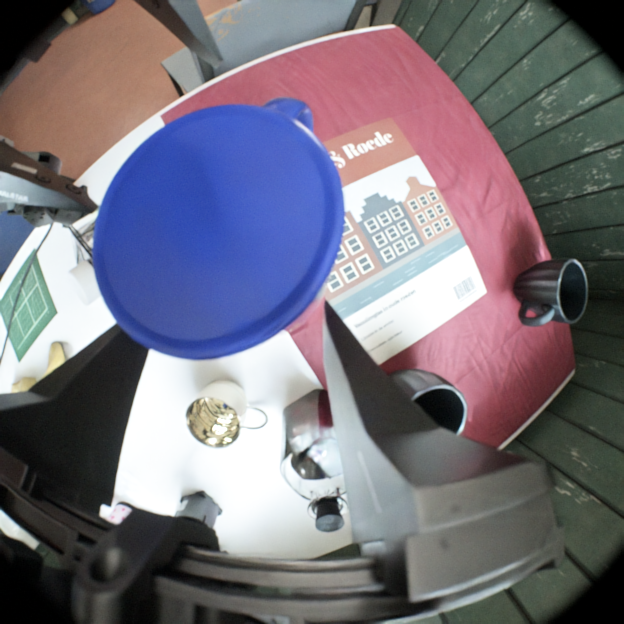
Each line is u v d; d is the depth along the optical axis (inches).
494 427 14.68
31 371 12.09
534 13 6.80
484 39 13.83
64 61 29.92
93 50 31.08
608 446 8.83
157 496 13.61
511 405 14.62
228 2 33.20
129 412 3.29
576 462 10.17
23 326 11.64
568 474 10.08
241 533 14.28
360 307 13.02
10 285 11.22
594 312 19.18
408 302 13.17
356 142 12.14
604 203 14.18
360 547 15.30
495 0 8.58
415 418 2.08
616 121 7.95
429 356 13.71
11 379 11.94
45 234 11.07
